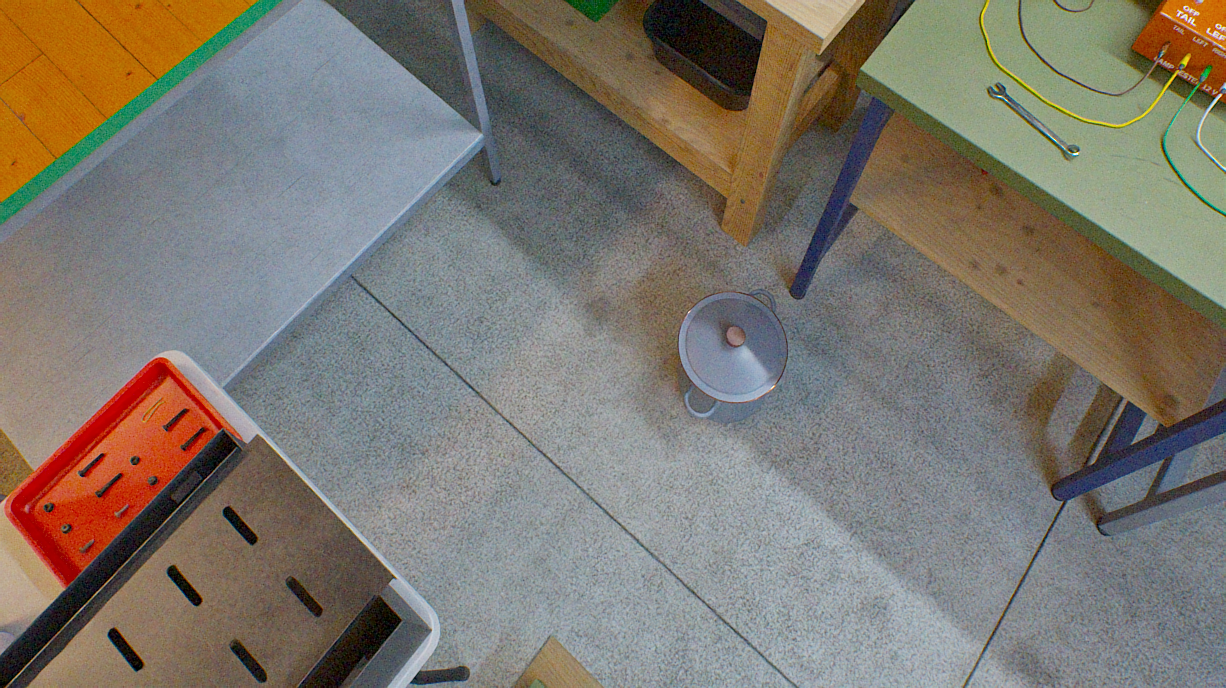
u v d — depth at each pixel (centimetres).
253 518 93.3
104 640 88.1
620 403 193.2
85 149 112.8
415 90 200.3
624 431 190.5
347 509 183.0
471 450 188.5
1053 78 130.5
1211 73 125.9
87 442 111.2
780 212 213.9
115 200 187.6
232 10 120.6
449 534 181.0
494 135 222.9
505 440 189.5
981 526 182.5
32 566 105.8
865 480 186.3
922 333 200.7
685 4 207.1
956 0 136.8
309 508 93.8
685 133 194.6
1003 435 190.7
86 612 89.0
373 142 194.3
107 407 111.2
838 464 187.8
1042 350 199.1
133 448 111.6
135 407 113.9
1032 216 164.9
